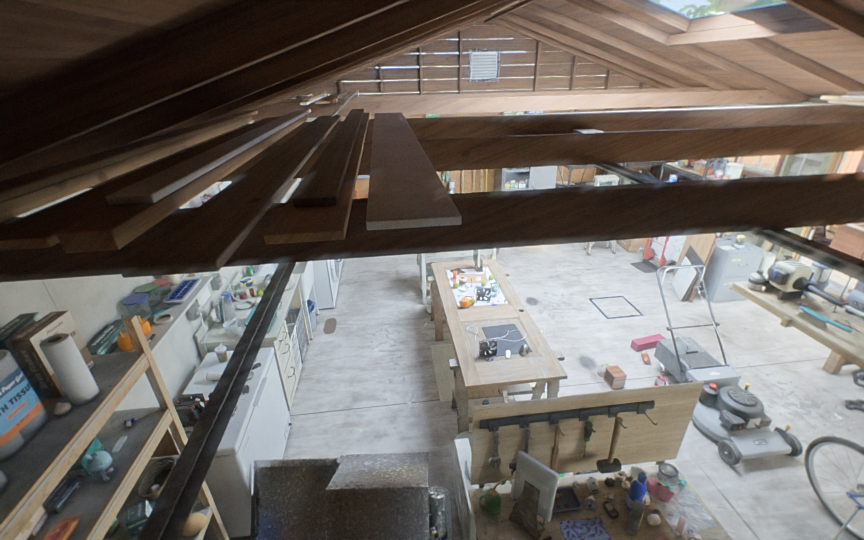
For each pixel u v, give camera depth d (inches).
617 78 254.77
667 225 41.19
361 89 239.30
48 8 17.62
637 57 214.23
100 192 38.31
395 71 237.29
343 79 235.76
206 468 27.08
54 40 21.31
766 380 151.36
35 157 60.39
